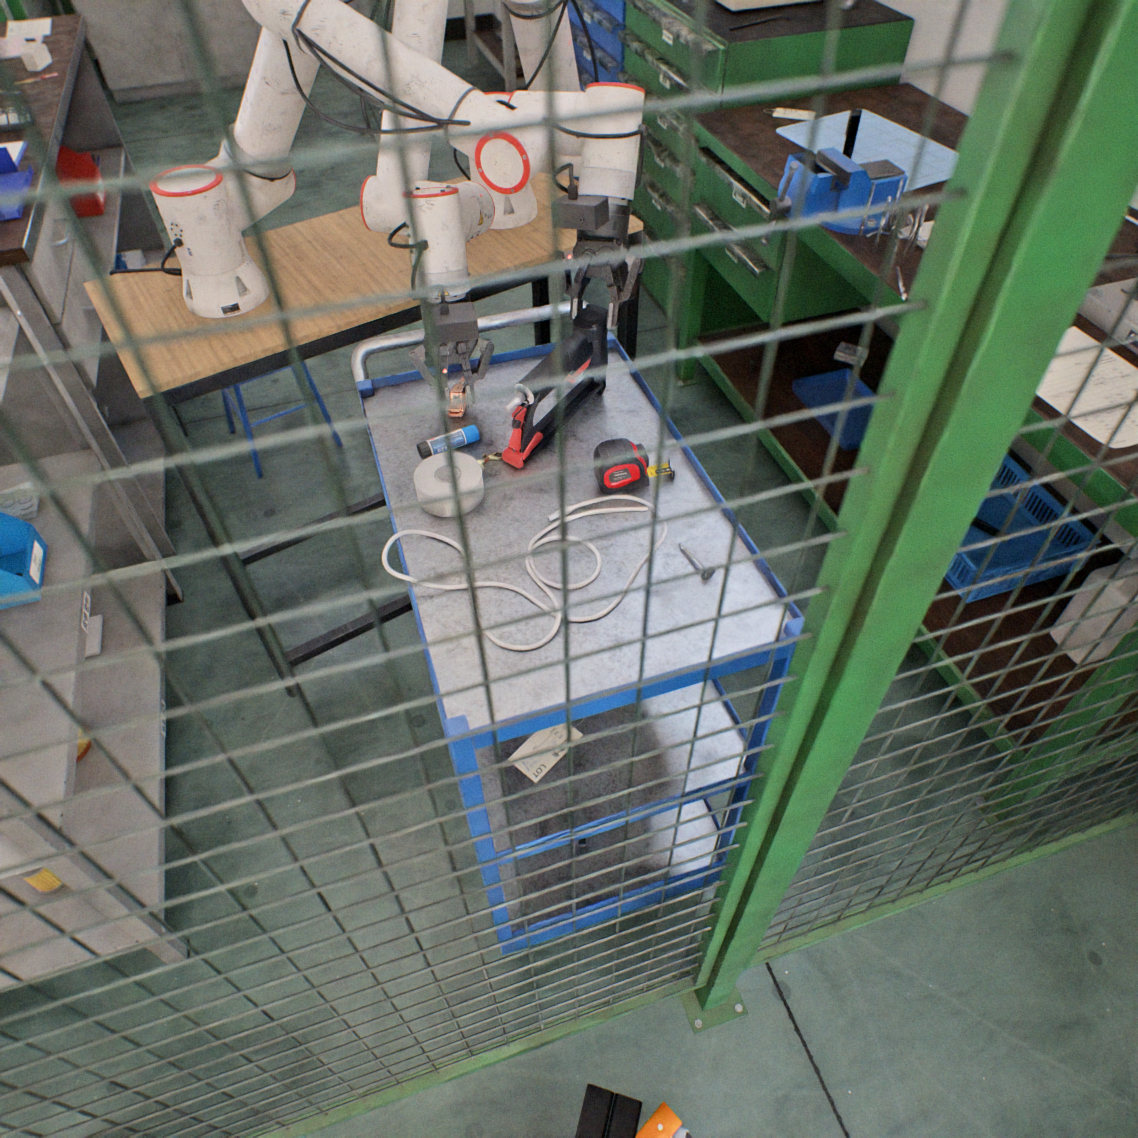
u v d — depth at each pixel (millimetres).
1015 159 383
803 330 429
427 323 361
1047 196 388
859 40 2288
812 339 2684
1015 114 365
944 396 487
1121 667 1340
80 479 359
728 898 1091
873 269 1662
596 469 1144
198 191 1317
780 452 2313
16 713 1377
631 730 1298
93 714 1816
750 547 1083
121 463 2066
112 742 1768
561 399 415
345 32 1043
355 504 2260
